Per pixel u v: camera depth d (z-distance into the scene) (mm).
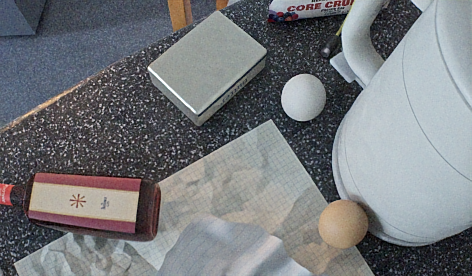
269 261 368
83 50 1565
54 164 413
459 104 205
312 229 393
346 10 470
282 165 415
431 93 225
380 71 316
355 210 344
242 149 421
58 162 414
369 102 318
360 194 353
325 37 471
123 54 1558
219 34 429
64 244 384
